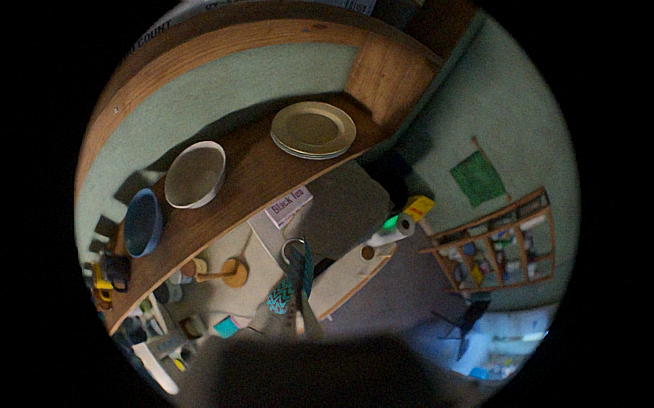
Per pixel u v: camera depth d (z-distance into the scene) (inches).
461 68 21.49
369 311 56.56
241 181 11.45
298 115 14.37
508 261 34.19
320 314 23.62
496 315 37.13
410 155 62.01
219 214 10.14
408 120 46.91
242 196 11.04
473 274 44.33
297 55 9.73
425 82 9.65
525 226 19.78
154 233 6.27
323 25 6.87
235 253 24.55
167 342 8.12
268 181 11.93
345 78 15.96
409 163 64.92
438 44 5.53
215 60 5.70
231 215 10.34
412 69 9.59
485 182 34.24
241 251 24.96
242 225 26.68
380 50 10.18
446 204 58.35
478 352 46.19
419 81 10.04
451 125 38.78
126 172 5.19
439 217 65.11
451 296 65.19
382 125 17.32
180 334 12.74
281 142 12.06
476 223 45.47
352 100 18.20
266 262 25.30
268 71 9.84
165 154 8.58
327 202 20.03
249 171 11.91
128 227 5.47
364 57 12.14
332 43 9.86
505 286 28.30
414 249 71.62
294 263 6.53
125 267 4.62
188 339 12.98
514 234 30.08
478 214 45.16
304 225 18.36
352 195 21.14
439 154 49.80
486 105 22.95
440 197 59.62
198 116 8.89
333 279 26.53
